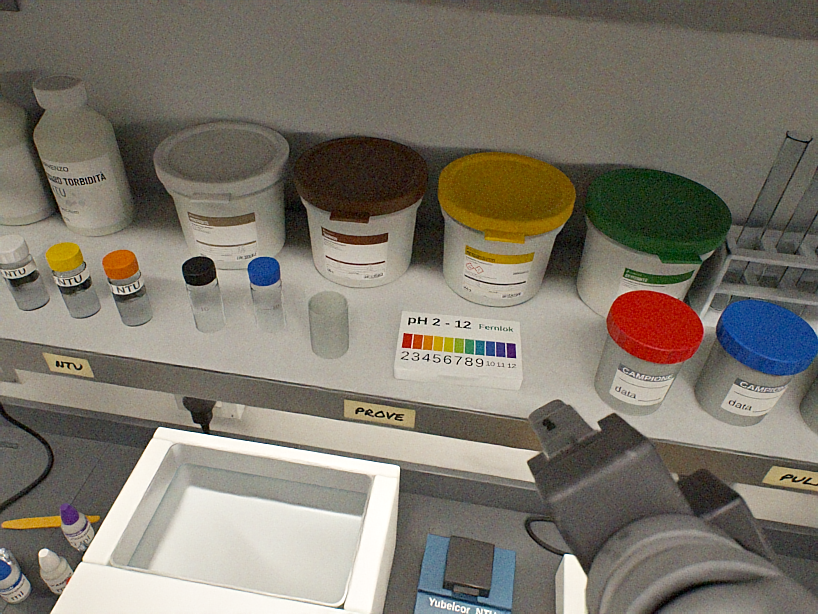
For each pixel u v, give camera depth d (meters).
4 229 0.594
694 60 0.492
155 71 0.571
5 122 0.546
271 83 0.561
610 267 0.502
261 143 0.548
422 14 0.502
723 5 0.465
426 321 0.502
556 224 0.484
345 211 0.485
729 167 0.543
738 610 0.177
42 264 0.558
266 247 0.561
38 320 0.505
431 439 0.857
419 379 0.471
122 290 0.476
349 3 0.506
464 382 0.469
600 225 0.485
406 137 0.574
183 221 0.541
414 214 0.535
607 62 0.504
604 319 0.535
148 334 0.498
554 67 0.513
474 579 0.752
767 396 0.429
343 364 0.483
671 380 0.434
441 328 0.496
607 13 0.480
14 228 0.596
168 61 0.563
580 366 0.492
